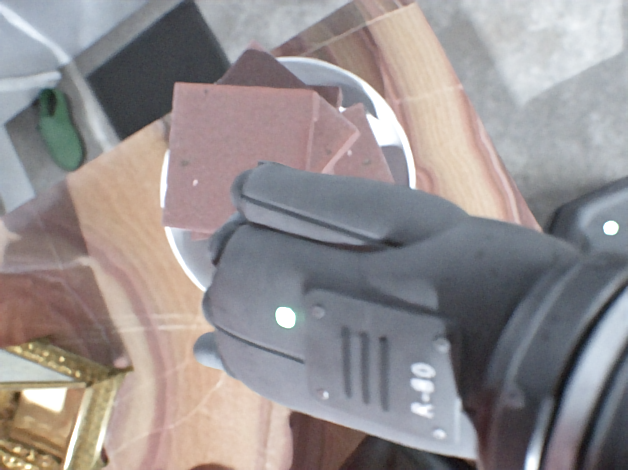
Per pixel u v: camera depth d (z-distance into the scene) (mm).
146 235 536
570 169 1131
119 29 1437
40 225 571
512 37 1165
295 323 112
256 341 122
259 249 119
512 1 1166
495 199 445
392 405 102
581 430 65
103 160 550
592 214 892
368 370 102
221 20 1356
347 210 107
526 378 72
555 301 75
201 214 313
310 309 108
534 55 1153
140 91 1413
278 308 114
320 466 484
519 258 89
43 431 526
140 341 536
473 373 90
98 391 485
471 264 91
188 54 1376
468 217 102
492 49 1176
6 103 1463
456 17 1198
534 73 1152
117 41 1439
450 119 456
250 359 127
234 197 127
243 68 323
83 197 556
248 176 126
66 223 562
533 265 88
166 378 528
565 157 1134
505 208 443
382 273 99
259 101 302
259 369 126
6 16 1228
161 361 530
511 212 441
